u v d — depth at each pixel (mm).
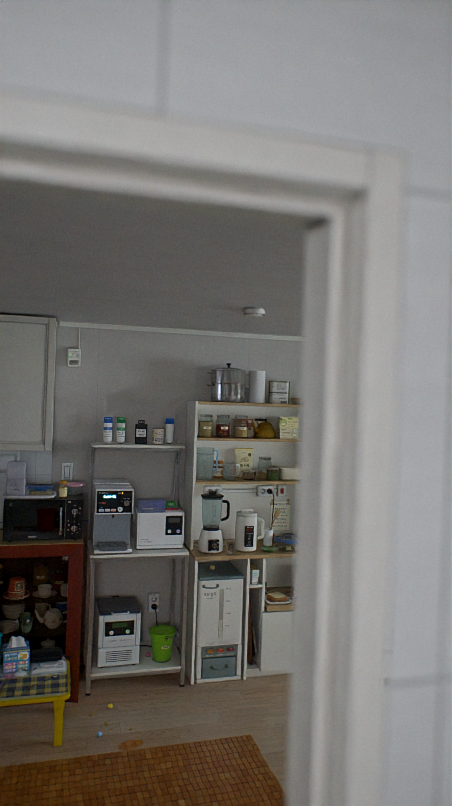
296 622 594
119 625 3748
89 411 4062
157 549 3841
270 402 4237
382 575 487
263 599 3949
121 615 3753
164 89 435
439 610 502
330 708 516
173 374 4210
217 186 488
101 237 1827
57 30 415
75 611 3561
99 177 463
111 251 2002
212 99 444
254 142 454
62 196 526
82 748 3107
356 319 494
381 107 481
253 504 4349
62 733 3237
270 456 4378
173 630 3908
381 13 480
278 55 457
